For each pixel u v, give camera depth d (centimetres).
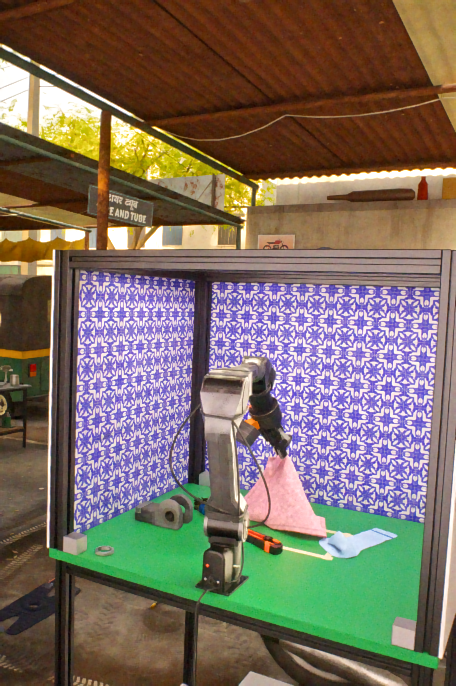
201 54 262.8
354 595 122.0
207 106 326.0
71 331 136.4
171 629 272.7
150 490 175.1
